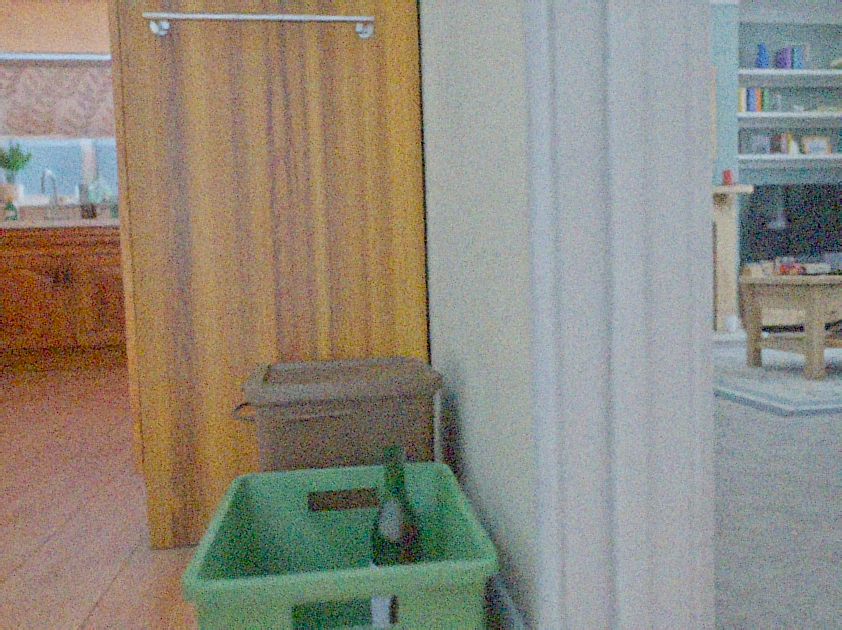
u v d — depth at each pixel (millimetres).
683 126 621
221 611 633
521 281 743
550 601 647
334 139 1374
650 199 620
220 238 1355
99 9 4662
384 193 1394
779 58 5272
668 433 636
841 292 3027
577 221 612
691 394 643
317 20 1298
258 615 638
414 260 1410
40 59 4679
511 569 836
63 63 4699
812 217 5229
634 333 613
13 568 1306
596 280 618
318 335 1392
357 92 1375
